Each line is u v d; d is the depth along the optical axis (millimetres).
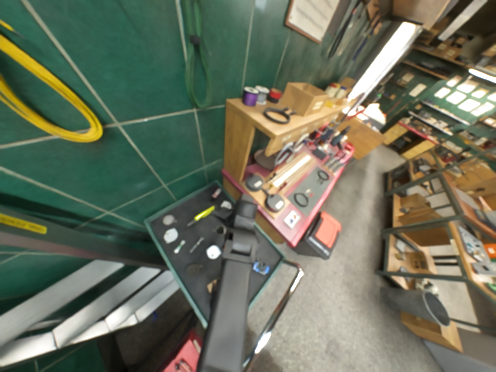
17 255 268
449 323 881
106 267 347
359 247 1551
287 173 771
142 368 685
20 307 263
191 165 496
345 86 898
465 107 3031
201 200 624
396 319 1151
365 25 627
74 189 265
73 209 291
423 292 989
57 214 272
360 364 906
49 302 281
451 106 3182
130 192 379
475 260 906
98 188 302
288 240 544
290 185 717
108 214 374
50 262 338
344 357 913
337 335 987
